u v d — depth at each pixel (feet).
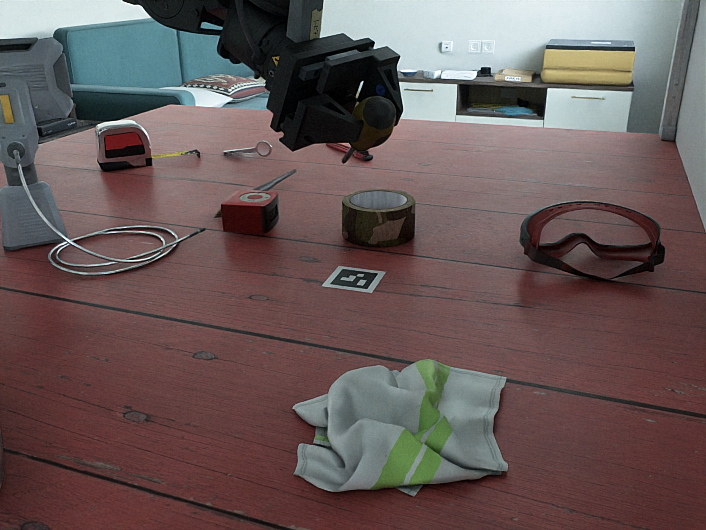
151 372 2.023
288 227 3.160
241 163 4.232
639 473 1.595
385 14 14.867
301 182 3.835
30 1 10.399
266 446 1.701
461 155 4.355
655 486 1.554
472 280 2.598
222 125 5.295
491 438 1.714
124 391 1.932
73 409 1.855
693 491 1.538
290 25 1.835
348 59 1.805
